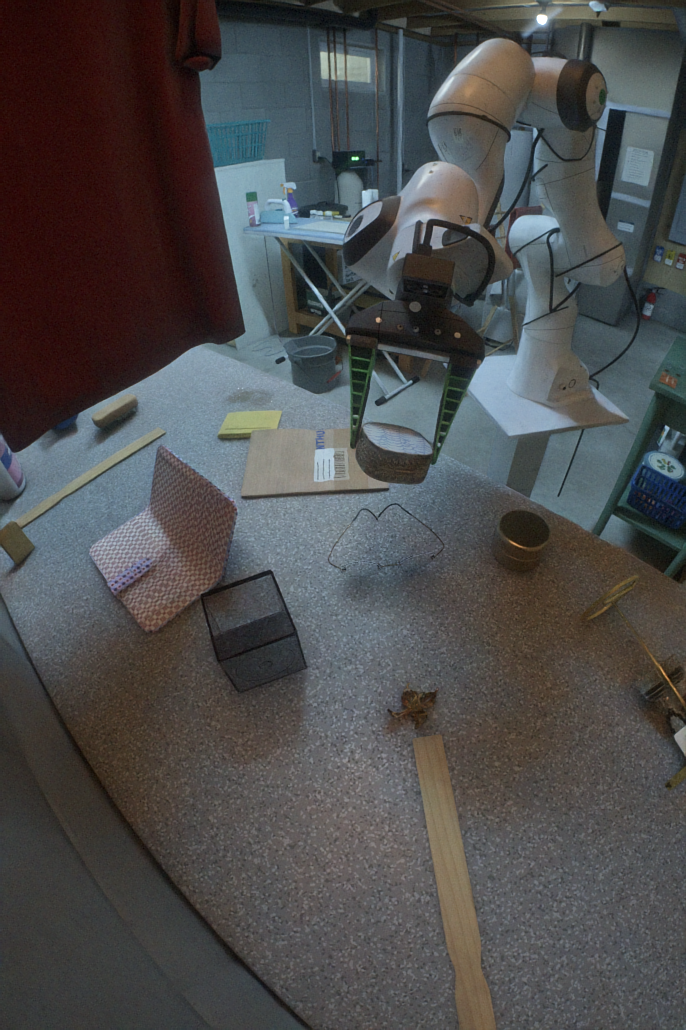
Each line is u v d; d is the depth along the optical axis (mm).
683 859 291
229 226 2360
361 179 3391
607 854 306
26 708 342
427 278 328
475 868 312
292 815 349
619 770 356
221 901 297
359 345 397
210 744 392
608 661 434
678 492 1615
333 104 2718
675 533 1465
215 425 745
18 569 540
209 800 356
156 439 727
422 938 276
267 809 352
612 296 3136
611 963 243
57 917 152
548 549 542
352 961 266
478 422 2276
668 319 3430
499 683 428
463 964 257
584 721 393
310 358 2289
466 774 369
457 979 249
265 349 2949
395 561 537
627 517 1526
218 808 351
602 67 2031
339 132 2888
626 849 307
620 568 517
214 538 507
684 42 1498
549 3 1628
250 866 318
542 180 607
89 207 308
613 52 1909
